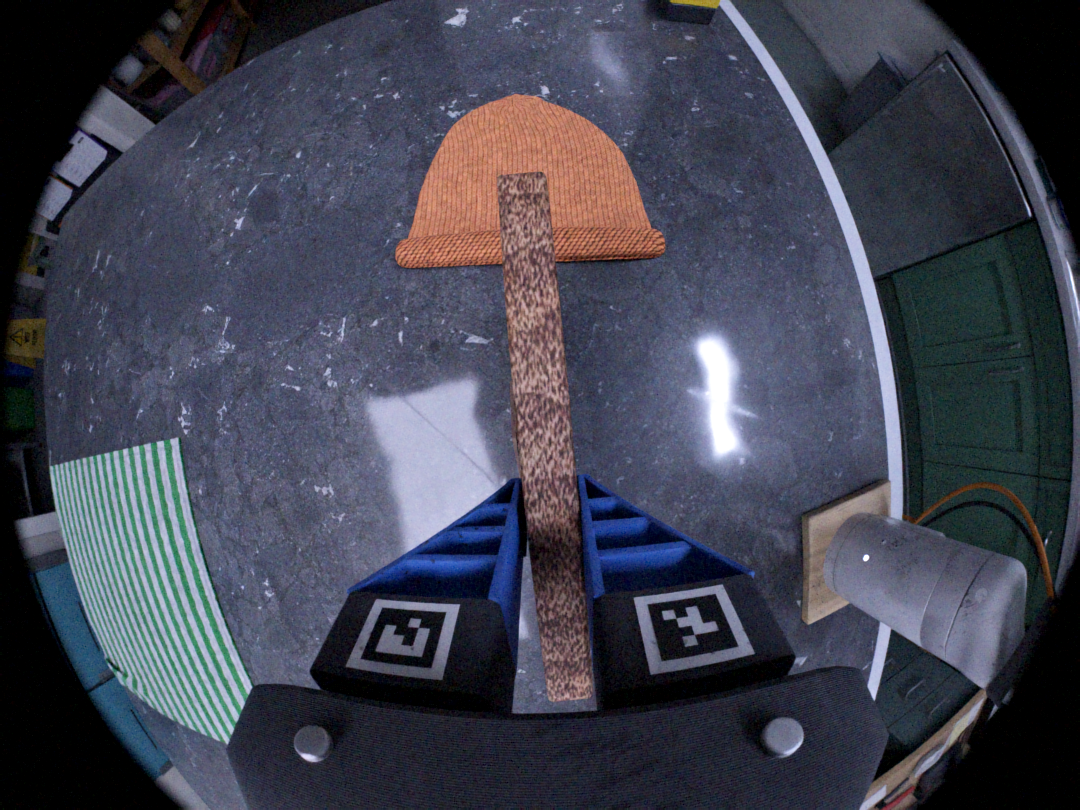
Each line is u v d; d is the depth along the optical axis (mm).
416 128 324
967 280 731
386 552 319
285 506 317
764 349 328
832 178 337
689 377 326
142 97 779
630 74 329
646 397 325
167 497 309
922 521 1128
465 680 52
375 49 324
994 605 114
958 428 883
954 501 908
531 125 318
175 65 699
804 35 1255
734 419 327
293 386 319
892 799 440
